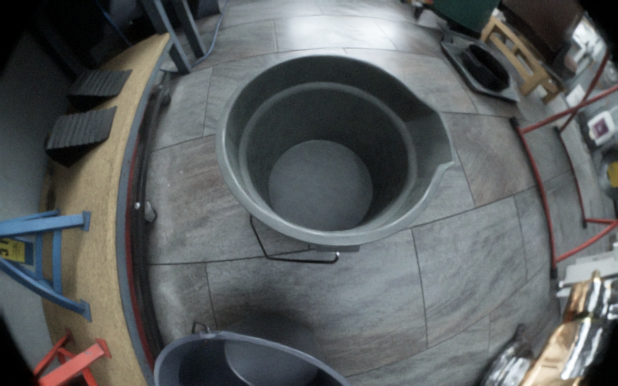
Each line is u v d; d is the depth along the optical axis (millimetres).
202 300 399
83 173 259
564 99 882
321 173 489
